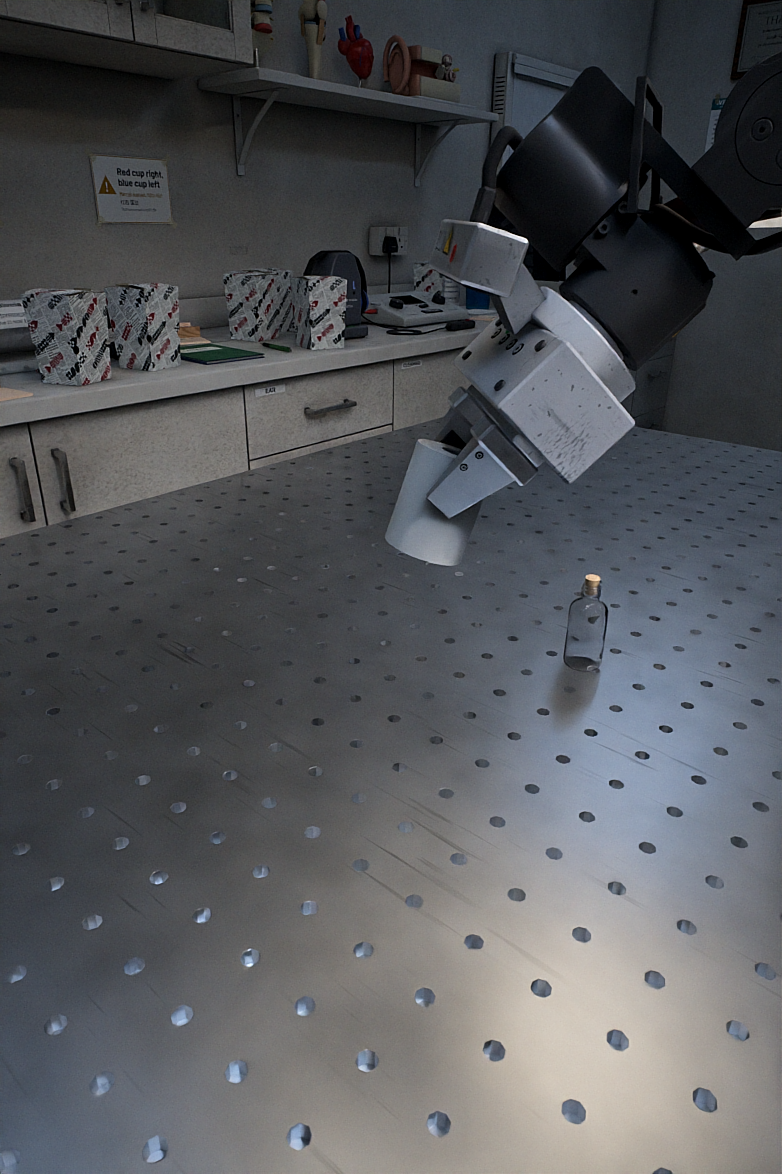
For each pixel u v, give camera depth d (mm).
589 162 354
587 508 1264
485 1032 441
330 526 1178
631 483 1390
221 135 2034
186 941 495
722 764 663
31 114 1682
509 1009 454
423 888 536
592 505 1278
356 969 477
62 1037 436
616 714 730
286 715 723
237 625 884
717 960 485
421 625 889
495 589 979
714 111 3405
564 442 359
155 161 1917
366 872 549
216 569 1033
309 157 2265
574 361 342
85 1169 375
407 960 483
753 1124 397
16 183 1698
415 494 406
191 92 1939
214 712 727
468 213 2875
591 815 607
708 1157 382
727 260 3559
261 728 704
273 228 2241
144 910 517
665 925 509
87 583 983
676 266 357
